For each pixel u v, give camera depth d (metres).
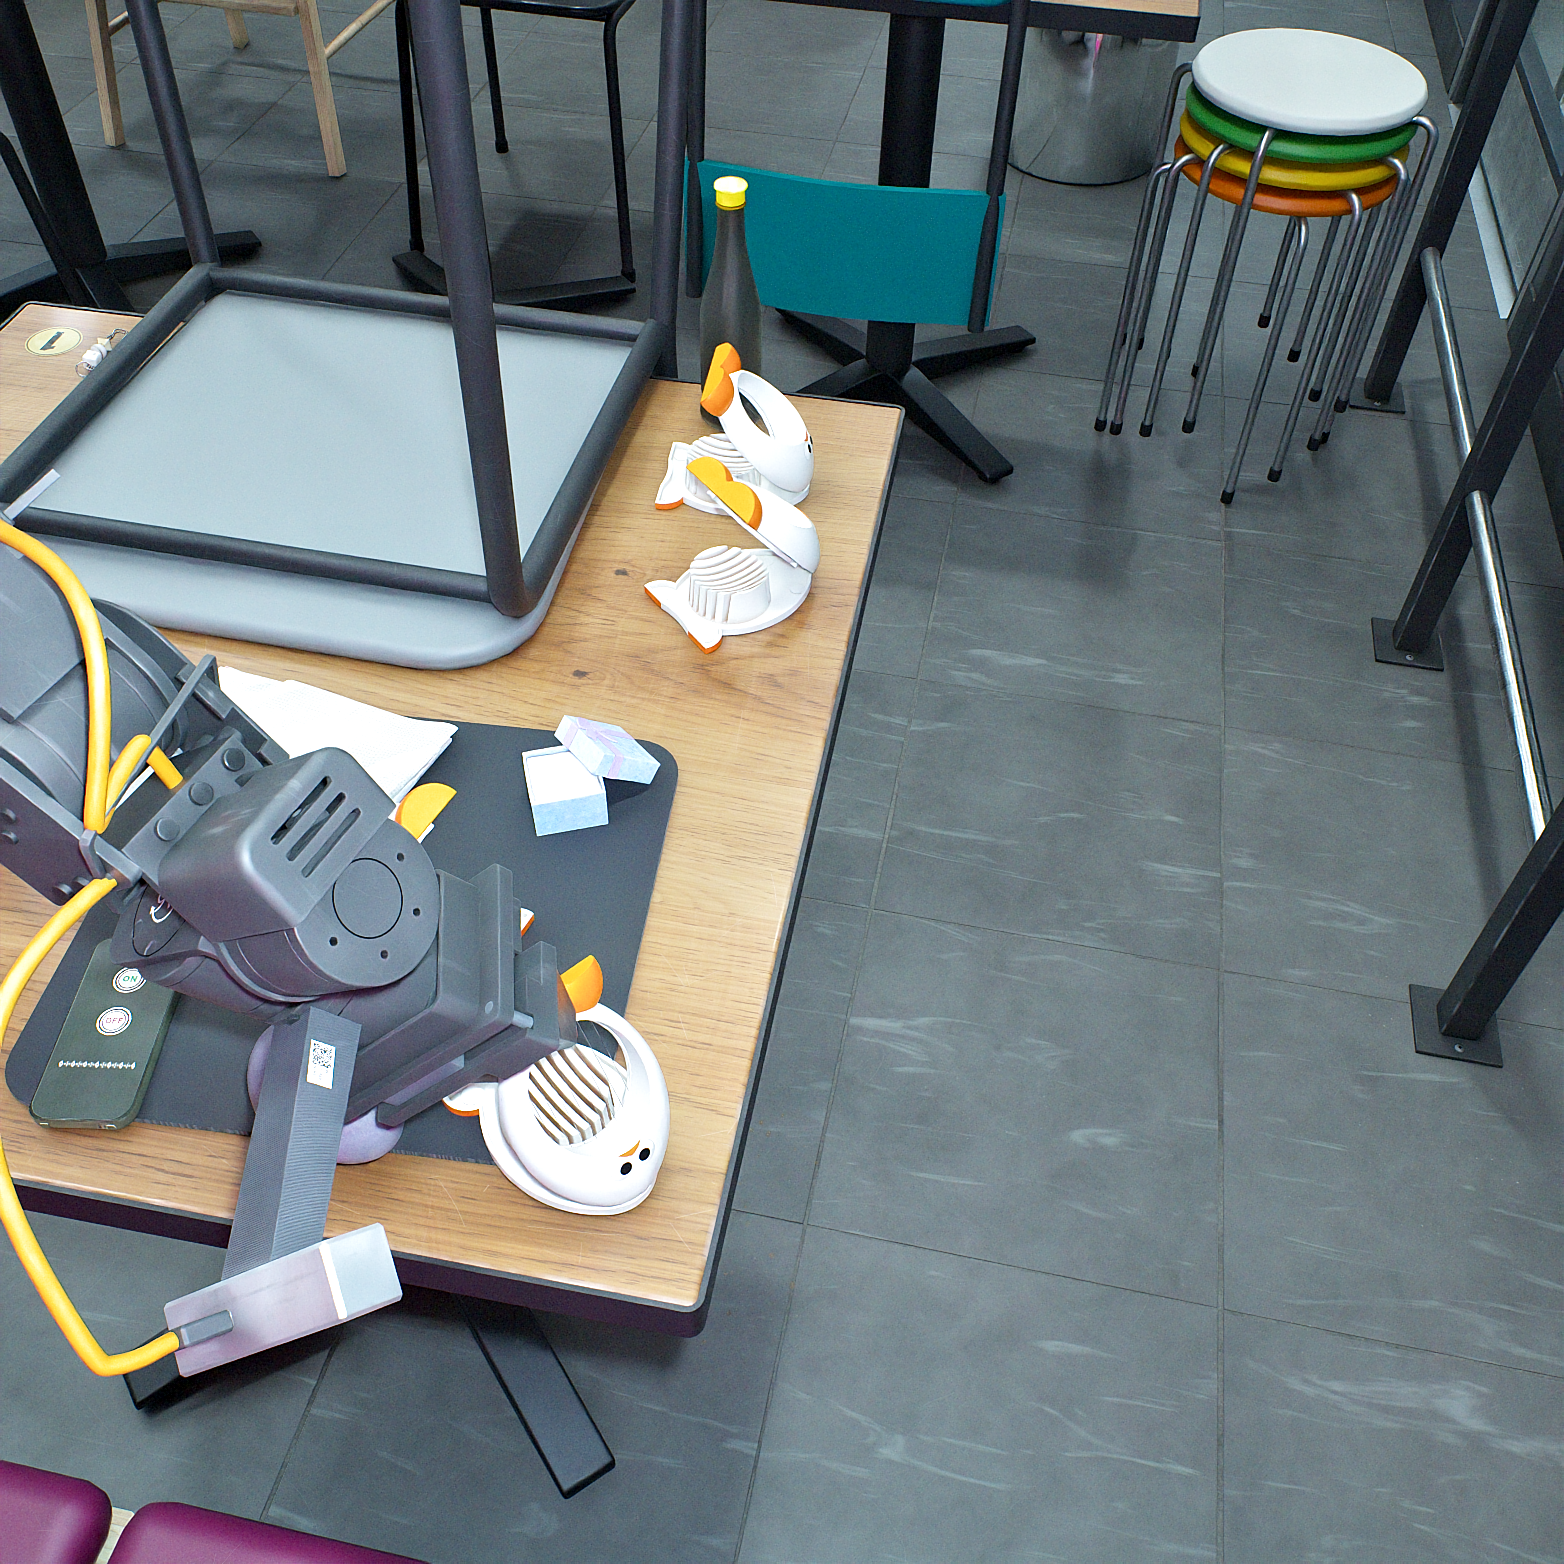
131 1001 0.711
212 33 3.421
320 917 0.463
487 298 0.698
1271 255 2.798
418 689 0.880
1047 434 2.378
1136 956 1.676
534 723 0.862
